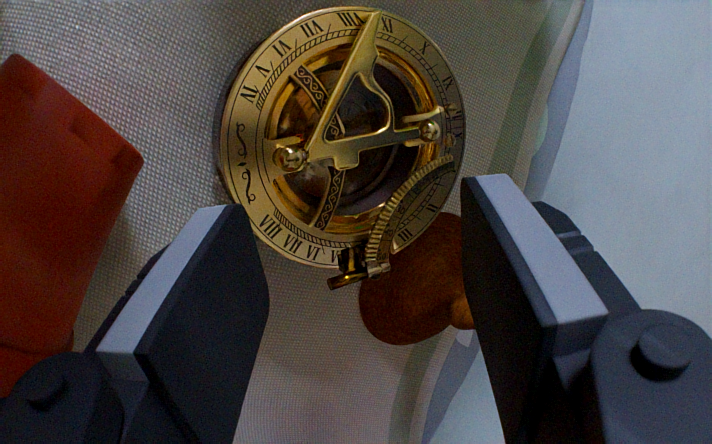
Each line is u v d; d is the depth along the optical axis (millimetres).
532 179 186
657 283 257
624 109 306
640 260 274
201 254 50
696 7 236
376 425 186
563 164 357
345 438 180
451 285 155
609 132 318
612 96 318
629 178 295
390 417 189
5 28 75
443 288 154
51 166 59
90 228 71
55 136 59
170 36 102
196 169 117
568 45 174
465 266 69
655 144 277
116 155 72
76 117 61
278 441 162
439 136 127
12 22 76
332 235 120
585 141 339
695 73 243
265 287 74
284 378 153
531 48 163
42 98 57
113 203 77
